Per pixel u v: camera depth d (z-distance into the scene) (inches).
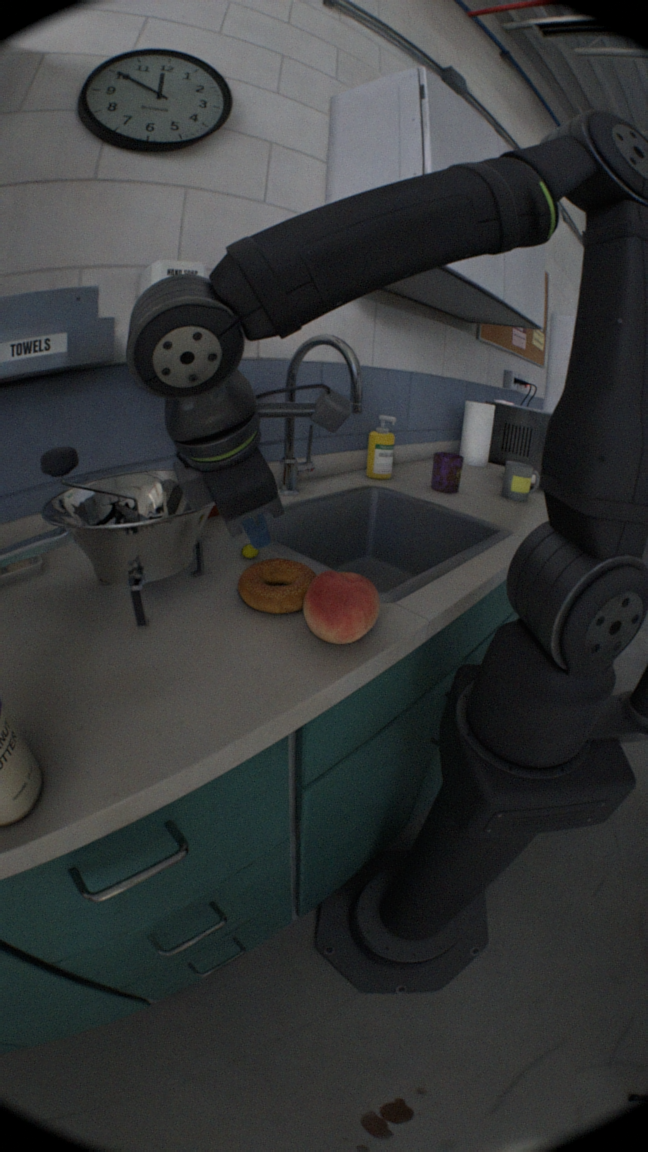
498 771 14.15
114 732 12.37
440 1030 19.25
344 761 20.58
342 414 11.72
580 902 30.00
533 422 54.03
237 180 23.30
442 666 25.56
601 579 10.83
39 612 18.29
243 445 11.51
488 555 27.05
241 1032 19.47
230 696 14.56
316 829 22.03
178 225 22.77
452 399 57.38
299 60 16.46
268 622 18.99
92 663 15.40
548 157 5.52
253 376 33.97
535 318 42.35
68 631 17.16
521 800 13.01
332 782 20.59
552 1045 13.74
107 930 12.20
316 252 7.25
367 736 21.43
